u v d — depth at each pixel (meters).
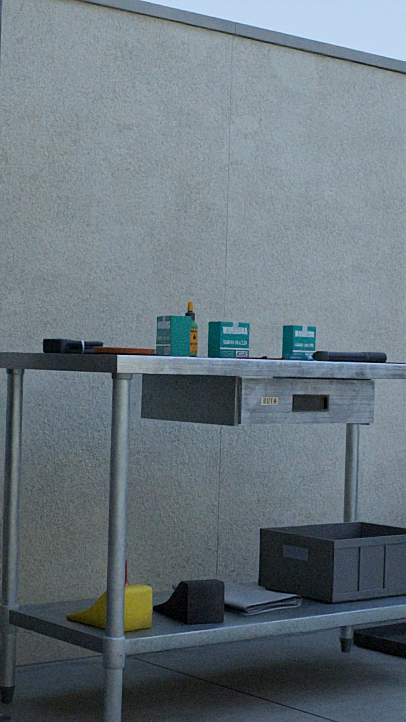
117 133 4.067
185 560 4.254
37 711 3.382
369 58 4.694
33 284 3.896
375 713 3.460
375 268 4.750
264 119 4.423
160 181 4.168
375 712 3.470
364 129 4.705
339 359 3.556
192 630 3.238
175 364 3.139
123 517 3.086
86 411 4.016
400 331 4.833
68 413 3.978
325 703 3.550
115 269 4.071
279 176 4.467
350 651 4.210
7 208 3.839
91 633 3.166
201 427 4.284
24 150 3.870
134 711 3.413
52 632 3.279
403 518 4.860
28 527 3.900
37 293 3.905
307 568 3.712
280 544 3.800
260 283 4.424
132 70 4.096
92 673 3.814
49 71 3.916
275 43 4.433
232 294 4.353
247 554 4.411
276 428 4.478
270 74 4.436
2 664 3.442
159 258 4.171
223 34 4.311
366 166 4.714
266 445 4.453
